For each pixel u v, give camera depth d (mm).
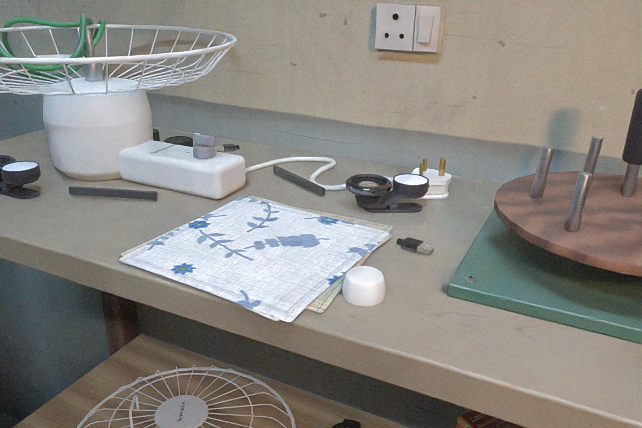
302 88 817
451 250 555
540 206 503
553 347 414
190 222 591
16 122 1113
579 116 671
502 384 378
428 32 685
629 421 348
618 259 412
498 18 673
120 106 685
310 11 772
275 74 828
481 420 692
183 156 678
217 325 477
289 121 845
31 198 655
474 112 723
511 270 494
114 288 519
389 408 948
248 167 752
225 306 465
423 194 626
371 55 756
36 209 627
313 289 472
